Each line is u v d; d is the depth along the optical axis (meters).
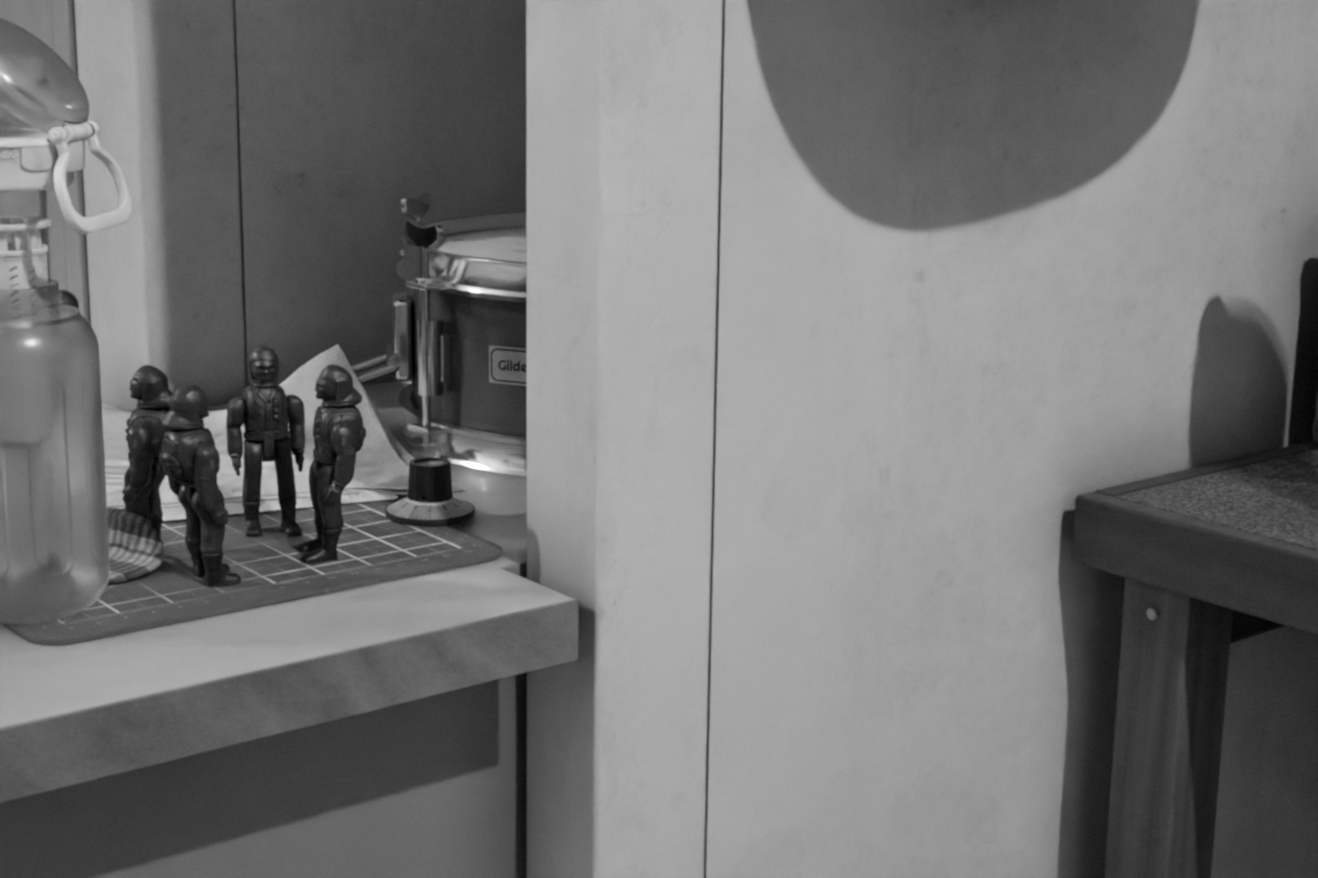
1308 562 1.015
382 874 0.974
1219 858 1.312
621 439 0.929
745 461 0.981
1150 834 1.129
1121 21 1.095
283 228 1.337
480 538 1.018
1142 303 1.153
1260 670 1.301
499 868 1.020
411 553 0.990
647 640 0.962
